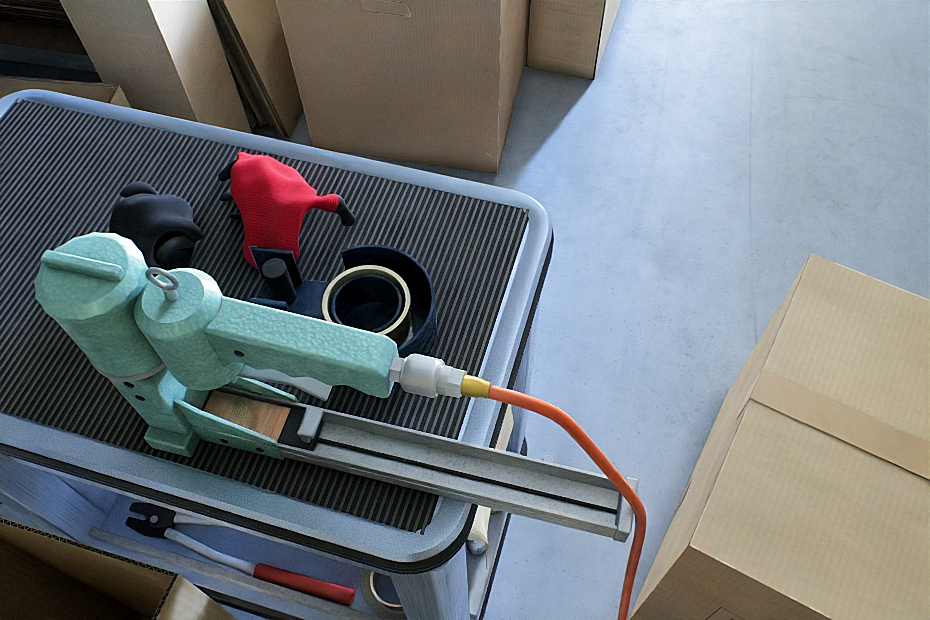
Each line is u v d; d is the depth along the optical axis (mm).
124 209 817
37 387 781
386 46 1674
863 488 999
